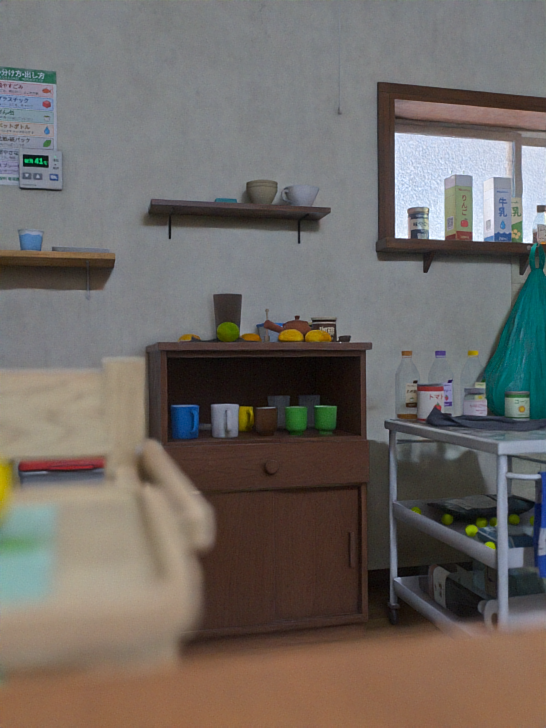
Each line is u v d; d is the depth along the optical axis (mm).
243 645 1916
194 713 197
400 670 224
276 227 2355
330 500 1983
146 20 2248
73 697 207
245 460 1875
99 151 2214
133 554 341
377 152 2443
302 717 195
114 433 712
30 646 238
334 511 1986
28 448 692
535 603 1704
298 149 2373
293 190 2260
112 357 2226
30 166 2147
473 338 2536
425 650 239
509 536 1665
